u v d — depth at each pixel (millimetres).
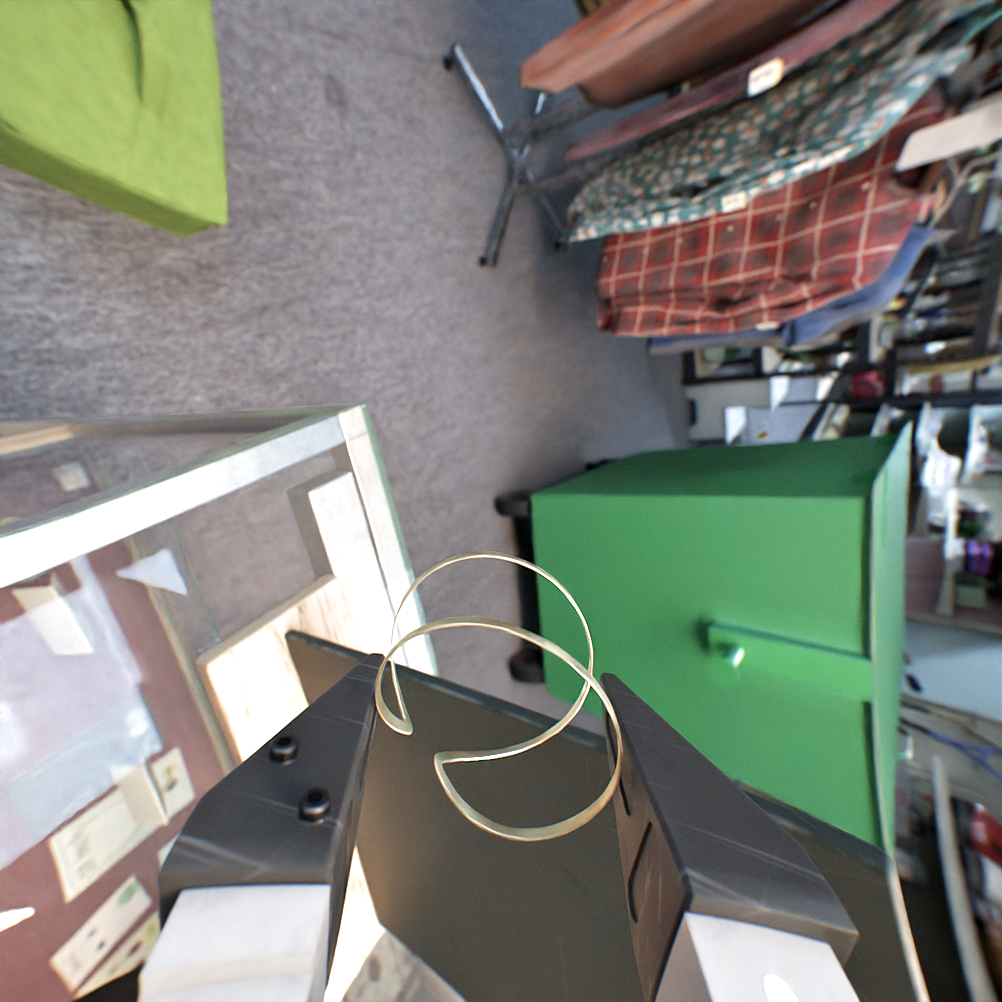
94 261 1103
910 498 6127
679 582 1671
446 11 1812
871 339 3008
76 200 1088
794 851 112
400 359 1702
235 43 1307
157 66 1009
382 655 154
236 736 315
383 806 336
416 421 1765
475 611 2043
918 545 5339
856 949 175
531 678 2124
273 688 330
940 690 3960
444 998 448
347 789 110
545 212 2211
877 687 1444
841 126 1138
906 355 4395
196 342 1239
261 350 1354
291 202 1406
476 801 272
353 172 1548
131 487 296
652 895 115
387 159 1640
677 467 2101
